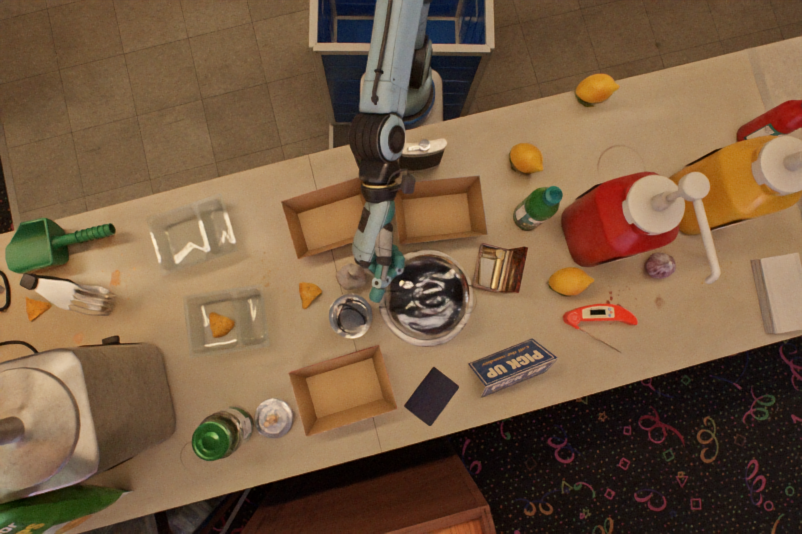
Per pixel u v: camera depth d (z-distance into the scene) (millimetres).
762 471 1926
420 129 984
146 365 856
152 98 2009
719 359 1961
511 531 1890
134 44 2027
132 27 2033
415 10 683
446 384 936
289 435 929
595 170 983
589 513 1901
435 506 912
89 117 1997
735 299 967
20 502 663
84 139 1989
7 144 1982
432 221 968
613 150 988
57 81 2008
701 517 1907
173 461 921
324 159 975
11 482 643
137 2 2043
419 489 1028
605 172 983
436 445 1347
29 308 935
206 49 2031
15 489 653
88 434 661
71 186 1972
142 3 2043
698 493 1915
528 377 924
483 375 879
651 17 2079
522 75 2046
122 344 859
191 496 916
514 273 913
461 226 968
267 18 2047
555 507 1901
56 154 1982
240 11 2047
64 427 650
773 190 764
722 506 1912
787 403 1951
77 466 657
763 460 1930
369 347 946
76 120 1995
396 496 1022
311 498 1160
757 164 767
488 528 852
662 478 1917
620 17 2076
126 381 777
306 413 878
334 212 966
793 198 795
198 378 935
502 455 1914
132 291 946
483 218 927
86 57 2019
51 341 936
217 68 2024
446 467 1129
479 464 1909
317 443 929
